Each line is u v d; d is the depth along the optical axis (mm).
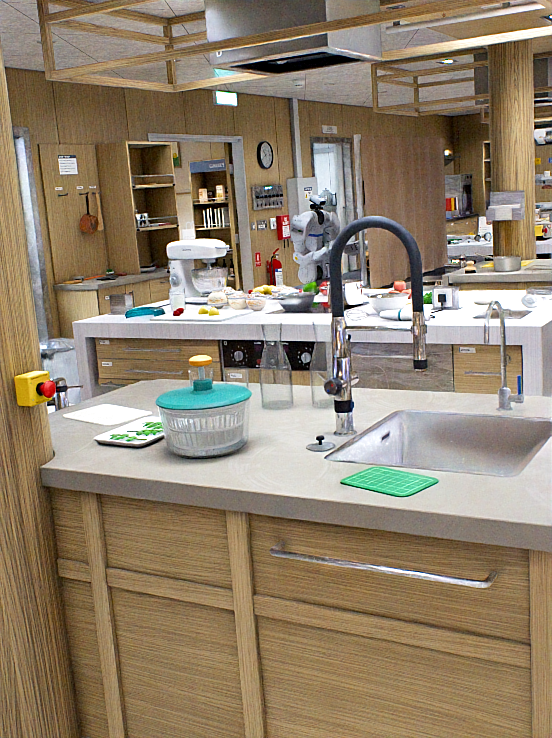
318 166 16899
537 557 1634
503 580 1692
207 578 2050
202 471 2057
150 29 5649
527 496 1741
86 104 7454
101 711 2318
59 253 7207
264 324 4176
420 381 3881
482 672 1753
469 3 3449
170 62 5391
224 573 2022
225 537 2000
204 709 2138
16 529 2165
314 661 1949
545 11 5444
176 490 1998
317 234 7087
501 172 6410
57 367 6694
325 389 2206
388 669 1859
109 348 4711
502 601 1701
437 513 1693
